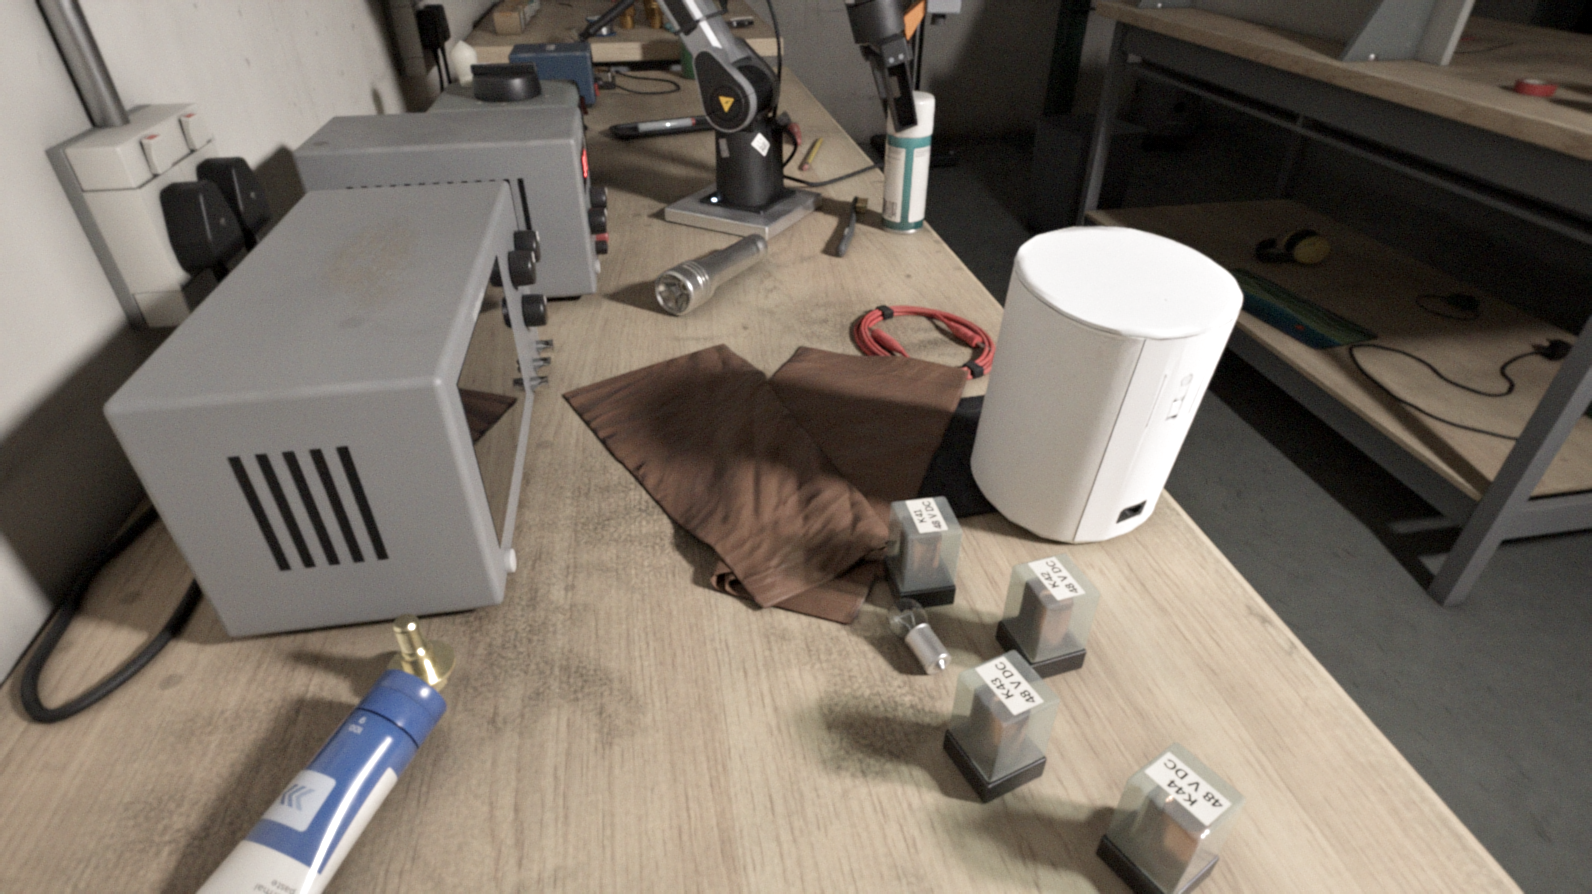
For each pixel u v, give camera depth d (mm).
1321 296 2281
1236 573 508
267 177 817
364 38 1158
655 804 382
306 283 474
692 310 813
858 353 740
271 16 862
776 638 465
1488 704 1458
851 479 577
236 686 437
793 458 579
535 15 2146
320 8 1002
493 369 503
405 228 547
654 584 500
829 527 524
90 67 539
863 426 632
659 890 349
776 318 798
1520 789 1322
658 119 1443
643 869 357
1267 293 2288
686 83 1690
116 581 501
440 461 409
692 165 1216
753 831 371
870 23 856
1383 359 1985
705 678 442
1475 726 1420
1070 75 4237
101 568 511
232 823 373
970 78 4396
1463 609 1646
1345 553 1782
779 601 482
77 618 476
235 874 331
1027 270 469
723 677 442
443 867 357
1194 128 4752
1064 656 436
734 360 724
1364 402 1823
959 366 721
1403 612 1640
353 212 573
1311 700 430
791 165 1216
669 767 398
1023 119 4570
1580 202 1342
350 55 1093
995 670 375
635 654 455
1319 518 1879
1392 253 2541
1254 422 2208
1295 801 383
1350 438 1847
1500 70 1666
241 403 375
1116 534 526
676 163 1224
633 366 721
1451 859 360
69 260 527
